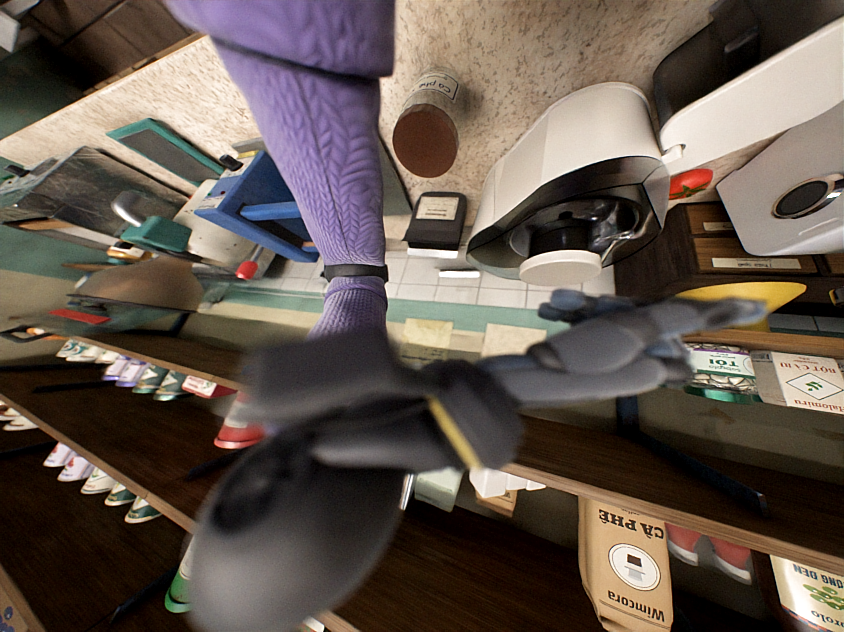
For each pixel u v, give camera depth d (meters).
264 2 0.074
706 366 0.284
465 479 0.474
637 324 0.079
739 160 0.296
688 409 0.426
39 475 0.588
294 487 0.055
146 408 0.659
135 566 0.417
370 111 0.123
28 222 0.517
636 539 0.242
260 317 0.845
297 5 0.075
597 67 0.224
